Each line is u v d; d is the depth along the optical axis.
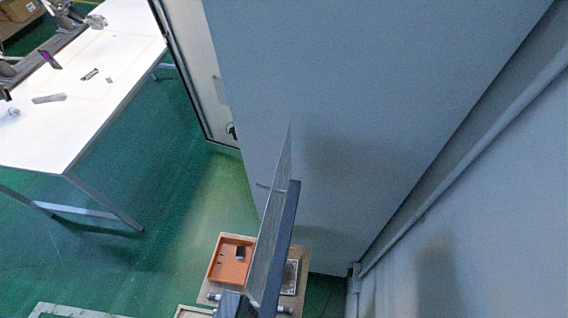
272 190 0.417
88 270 1.754
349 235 1.110
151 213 1.996
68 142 1.335
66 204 2.007
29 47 3.060
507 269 0.377
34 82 1.568
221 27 0.443
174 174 2.196
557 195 0.317
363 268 1.234
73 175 1.307
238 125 0.644
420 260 0.671
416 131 0.569
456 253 0.512
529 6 0.353
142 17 2.028
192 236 1.913
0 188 1.599
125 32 1.903
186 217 1.991
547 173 0.335
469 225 0.484
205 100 1.865
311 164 0.732
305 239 1.233
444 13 0.374
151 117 2.540
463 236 0.498
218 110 1.907
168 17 1.407
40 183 2.097
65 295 1.669
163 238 1.895
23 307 1.625
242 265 0.921
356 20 0.400
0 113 1.422
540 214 0.336
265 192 0.910
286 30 0.430
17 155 1.279
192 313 1.036
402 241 0.826
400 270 0.803
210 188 2.138
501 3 0.354
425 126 0.553
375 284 1.057
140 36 1.885
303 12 0.403
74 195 2.051
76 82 1.585
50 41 1.749
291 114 0.586
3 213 1.949
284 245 0.362
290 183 0.417
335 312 1.681
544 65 0.367
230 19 0.429
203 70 1.636
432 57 0.429
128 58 1.738
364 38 0.421
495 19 0.371
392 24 0.397
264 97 0.557
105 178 2.146
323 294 1.737
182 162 2.266
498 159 0.431
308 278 1.789
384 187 0.769
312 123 0.599
